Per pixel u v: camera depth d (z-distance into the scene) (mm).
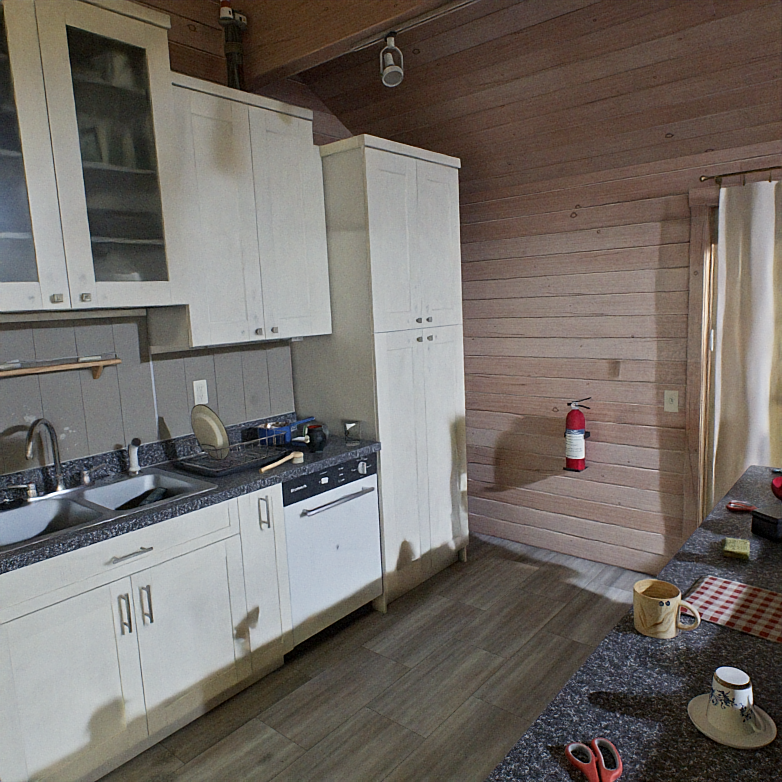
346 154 2869
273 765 2132
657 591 1263
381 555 3095
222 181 2545
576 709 1004
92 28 2079
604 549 3574
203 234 2492
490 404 3935
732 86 2567
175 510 2143
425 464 3296
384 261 2952
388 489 3067
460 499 3584
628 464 3411
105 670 2028
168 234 2335
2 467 2278
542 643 2801
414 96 3152
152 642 2144
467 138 3339
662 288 3166
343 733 2275
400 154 2993
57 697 1914
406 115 3304
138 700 2116
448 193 3322
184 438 2839
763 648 1148
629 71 2643
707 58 2478
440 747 2181
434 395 3323
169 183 2326
